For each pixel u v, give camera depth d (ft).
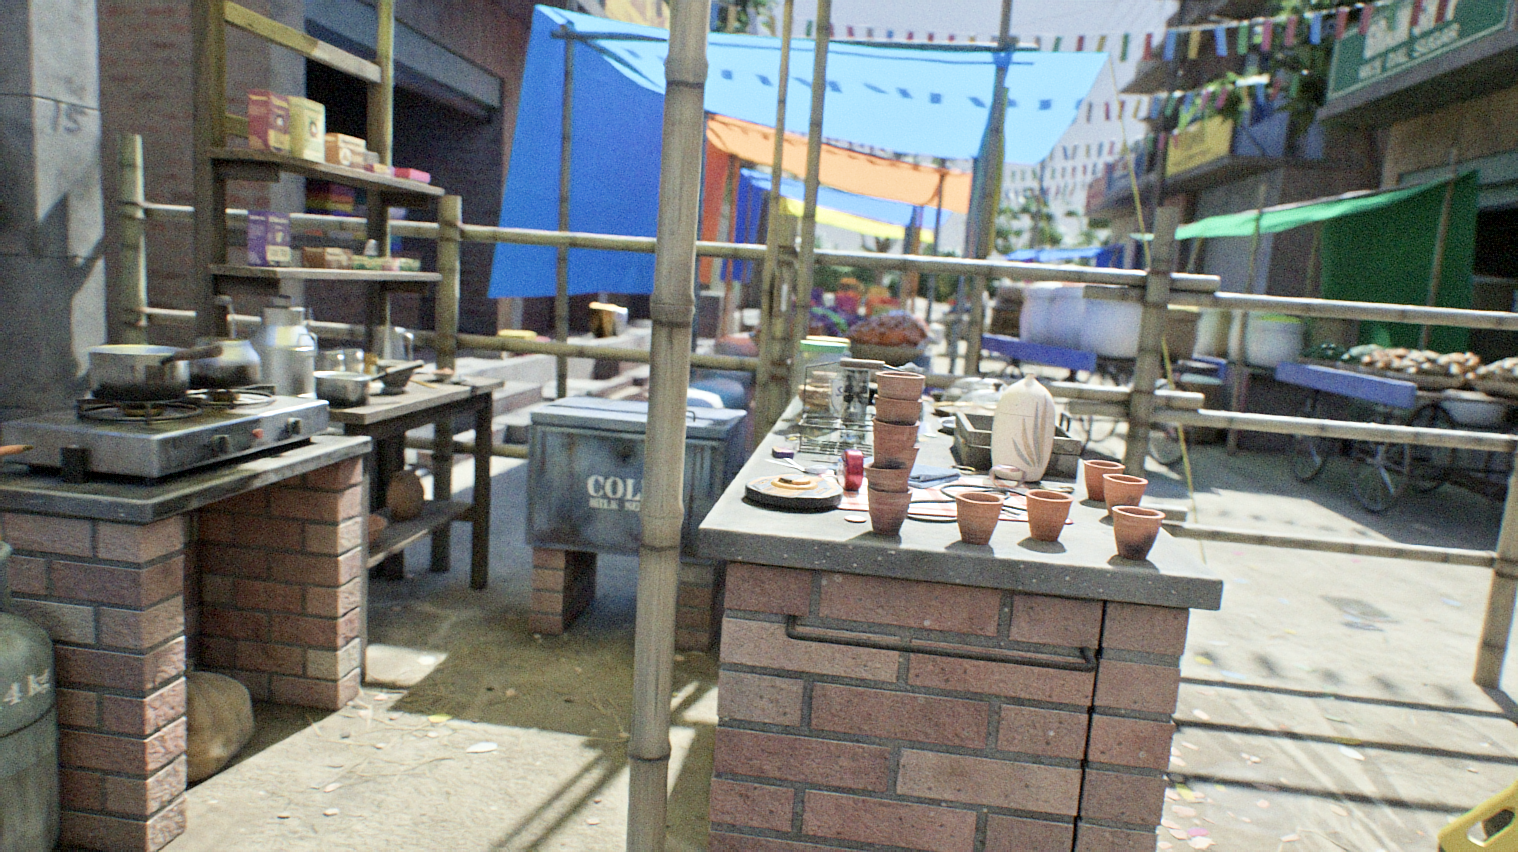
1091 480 5.564
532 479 10.127
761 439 10.616
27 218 11.183
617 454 9.978
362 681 8.959
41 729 5.574
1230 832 7.448
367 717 8.286
